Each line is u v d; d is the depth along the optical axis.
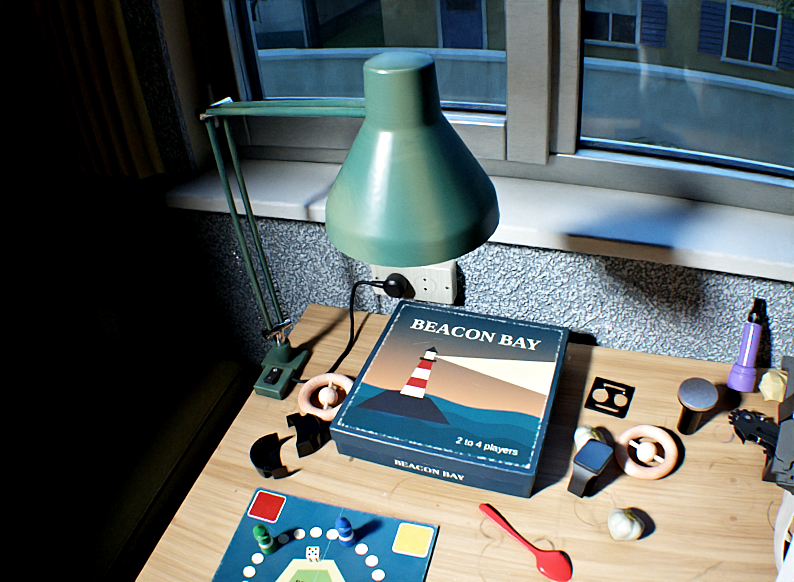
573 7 0.702
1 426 1.218
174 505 0.952
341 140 0.920
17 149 1.111
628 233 0.754
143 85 0.900
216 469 0.776
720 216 0.772
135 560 0.848
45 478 1.028
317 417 0.823
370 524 0.693
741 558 0.583
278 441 0.801
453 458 0.701
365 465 0.772
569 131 0.814
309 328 1.003
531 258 0.877
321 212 0.874
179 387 1.117
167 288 1.087
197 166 0.998
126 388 1.020
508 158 0.850
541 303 0.923
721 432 0.743
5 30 0.829
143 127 0.880
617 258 0.828
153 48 0.847
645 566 0.604
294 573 0.640
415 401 0.779
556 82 0.776
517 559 0.639
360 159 0.437
